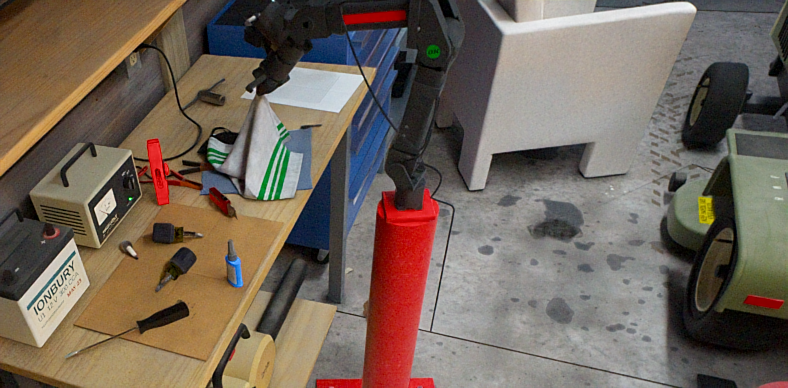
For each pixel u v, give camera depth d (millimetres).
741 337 1927
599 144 2647
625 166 2729
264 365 2029
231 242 1228
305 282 2574
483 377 2154
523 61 2379
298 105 1761
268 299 2420
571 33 2304
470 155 2761
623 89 2466
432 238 1446
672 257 2408
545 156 2926
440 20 1091
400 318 1601
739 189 1883
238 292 1289
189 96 1879
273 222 1425
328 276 2580
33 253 1216
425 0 1077
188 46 2033
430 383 2151
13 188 1451
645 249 2454
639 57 2372
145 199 1555
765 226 1773
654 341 2162
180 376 1165
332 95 1774
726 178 2100
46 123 936
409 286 1520
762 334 1892
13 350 1266
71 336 1271
